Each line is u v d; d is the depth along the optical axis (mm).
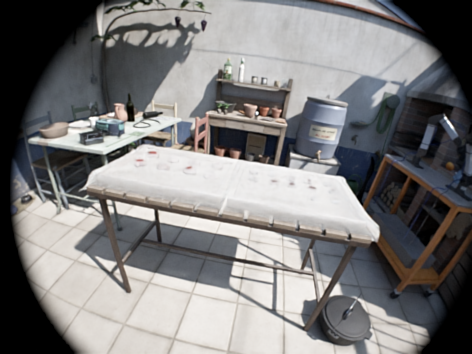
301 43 2272
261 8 2146
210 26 2298
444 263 1483
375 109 2491
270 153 2952
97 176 829
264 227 794
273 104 2612
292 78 2468
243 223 798
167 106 2710
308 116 2239
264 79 2406
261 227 796
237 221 798
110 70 2662
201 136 2189
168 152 1194
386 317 1265
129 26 2366
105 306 1110
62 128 1401
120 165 978
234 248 1697
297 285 1451
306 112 2260
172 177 960
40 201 1827
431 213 1757
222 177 964
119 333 995
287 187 988
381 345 1089
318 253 1767
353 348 1076
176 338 1034
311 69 2391
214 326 1126
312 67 2379
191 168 1007
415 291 1472
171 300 1228
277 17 2173
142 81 2696
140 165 1003
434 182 1252
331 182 1088
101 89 2746
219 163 1106
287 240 1868
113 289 1217
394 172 2665
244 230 1913
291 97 2574
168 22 2315
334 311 1145
